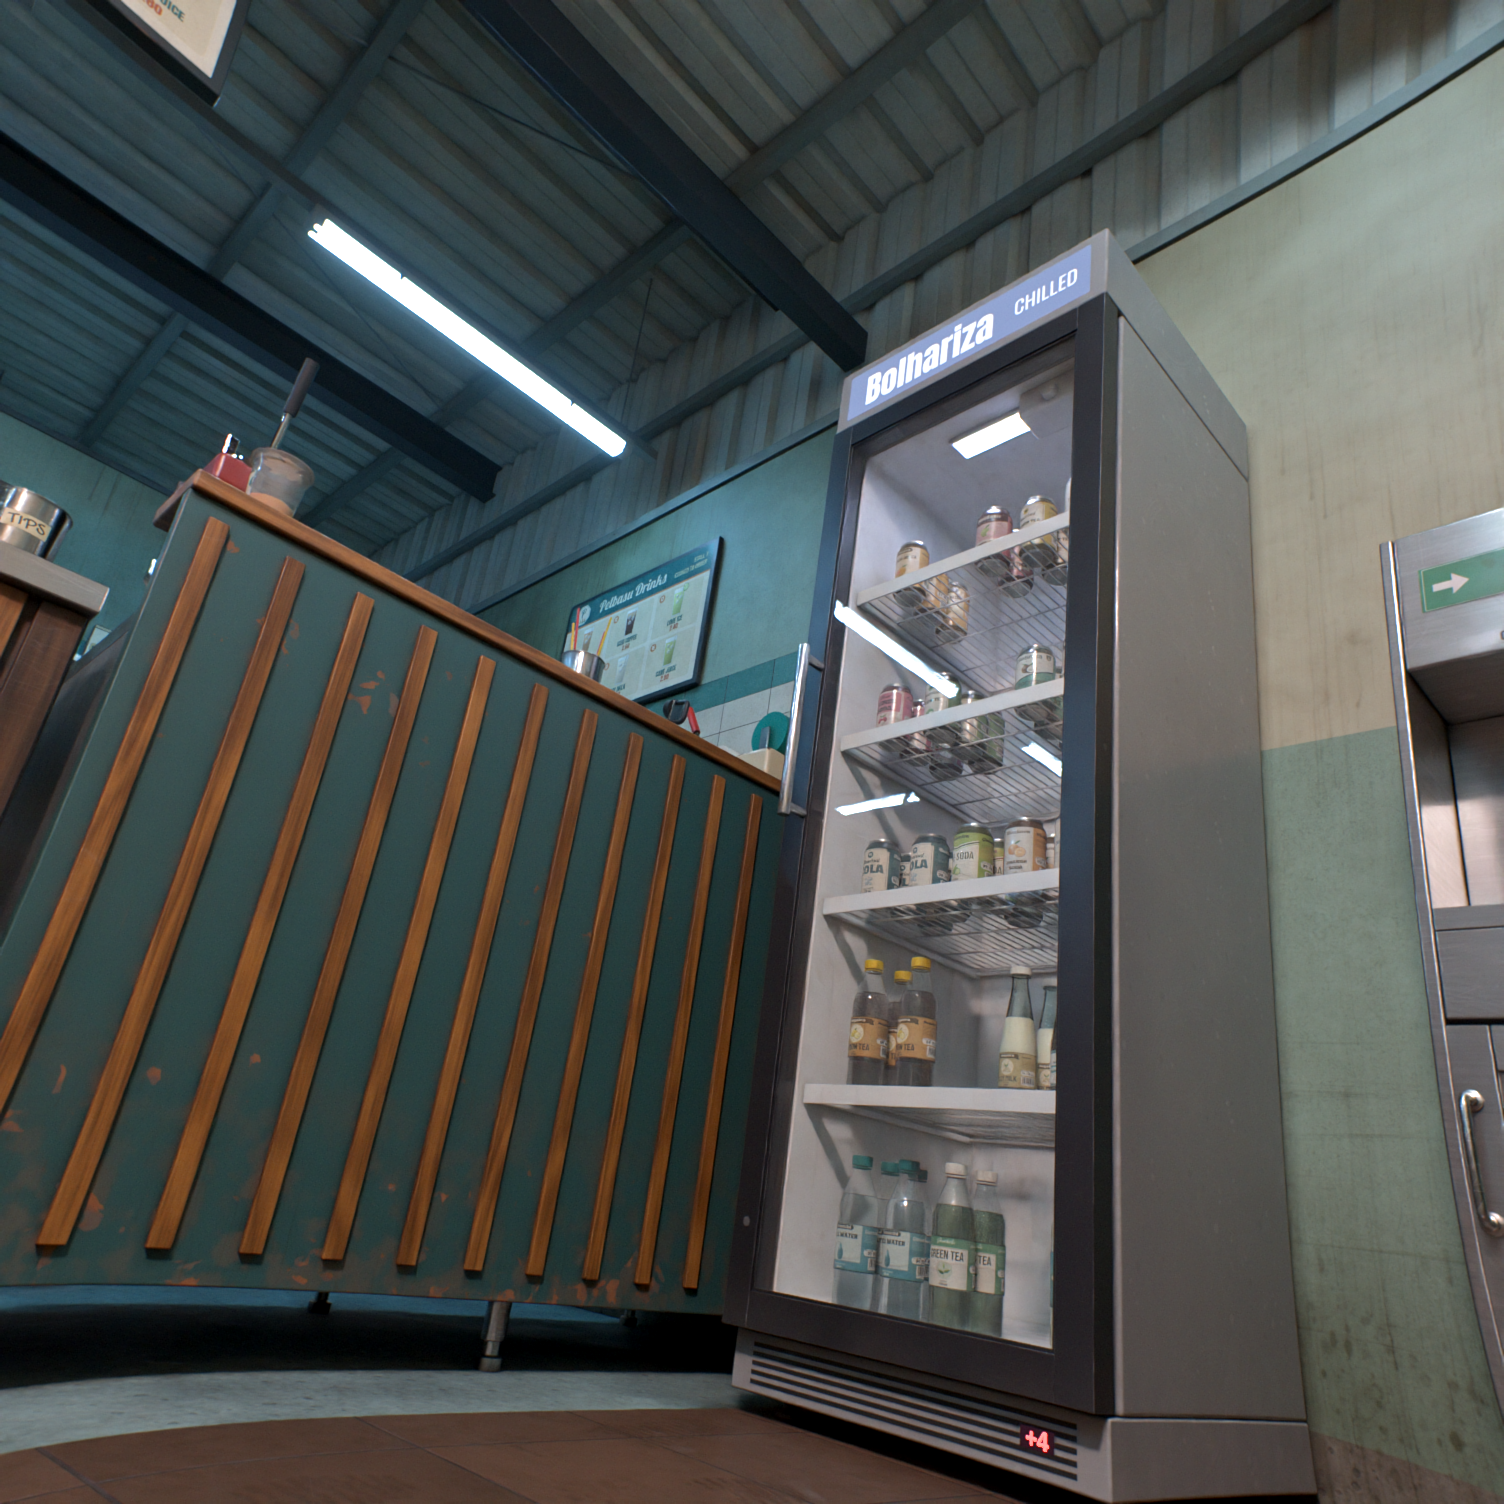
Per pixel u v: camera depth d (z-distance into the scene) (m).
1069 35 3.188
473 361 4.703
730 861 2.123
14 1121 1.235
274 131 3.816
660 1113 1.887
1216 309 2.495
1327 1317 1.651
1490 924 1.331
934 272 3.384
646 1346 2.202
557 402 3.677
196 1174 1.352
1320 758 1.954
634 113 2.807
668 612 3.649
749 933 2.126
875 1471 1.334
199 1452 1.039
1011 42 3.212
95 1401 1.208
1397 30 2.500
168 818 1.400
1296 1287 1.690
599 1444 1.258
